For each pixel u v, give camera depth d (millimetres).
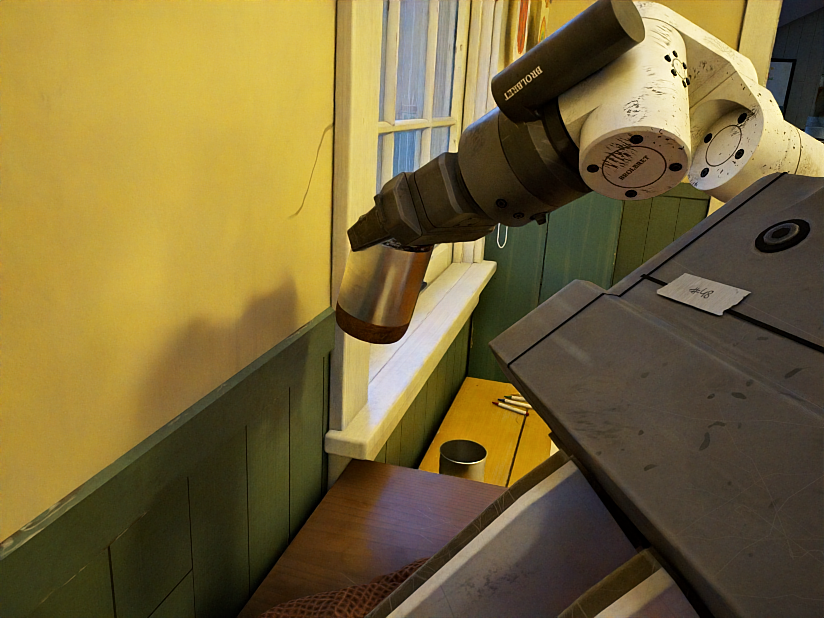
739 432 81
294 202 644
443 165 513
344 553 681
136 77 408
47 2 337
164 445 475
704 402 88
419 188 531
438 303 1340
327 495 777
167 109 440
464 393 1593
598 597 88
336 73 694
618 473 87
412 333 1164
